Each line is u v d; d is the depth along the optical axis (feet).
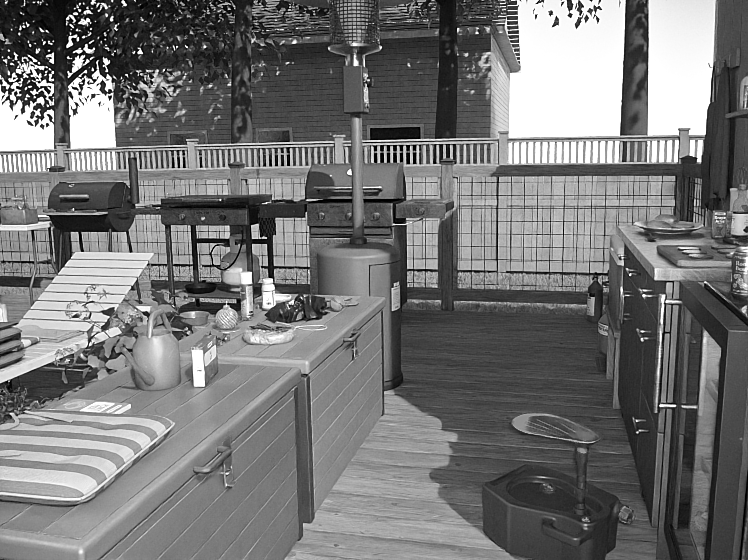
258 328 8.689
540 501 7.595
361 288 12.375
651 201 31.794
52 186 21.719
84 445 4.993
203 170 20.456
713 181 12.975
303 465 8.032
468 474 9.361
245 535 6.338
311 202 17.638
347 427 9.500
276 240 36.386
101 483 4.598
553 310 25.236
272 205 17.832
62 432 5.224
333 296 11.161
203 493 5.540
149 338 6.775
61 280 14.074
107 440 5.094
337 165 17.868
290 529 7.461
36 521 4.321
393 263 12.620
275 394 6.858
